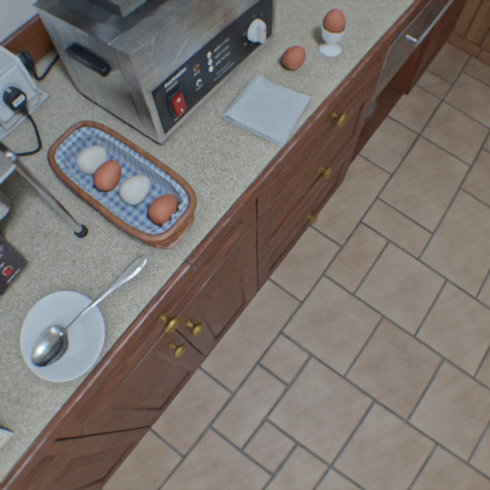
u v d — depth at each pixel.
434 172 1.742
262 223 0.945
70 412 0.565
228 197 0.686
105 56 0.568
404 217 1.660
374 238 1.626
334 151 1.153
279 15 0.861
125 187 0.636
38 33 0.783
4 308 0.617
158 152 0.723
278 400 1.400
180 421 1.374
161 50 0.566
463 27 1.930
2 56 0.672
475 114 1.870
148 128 0.689
